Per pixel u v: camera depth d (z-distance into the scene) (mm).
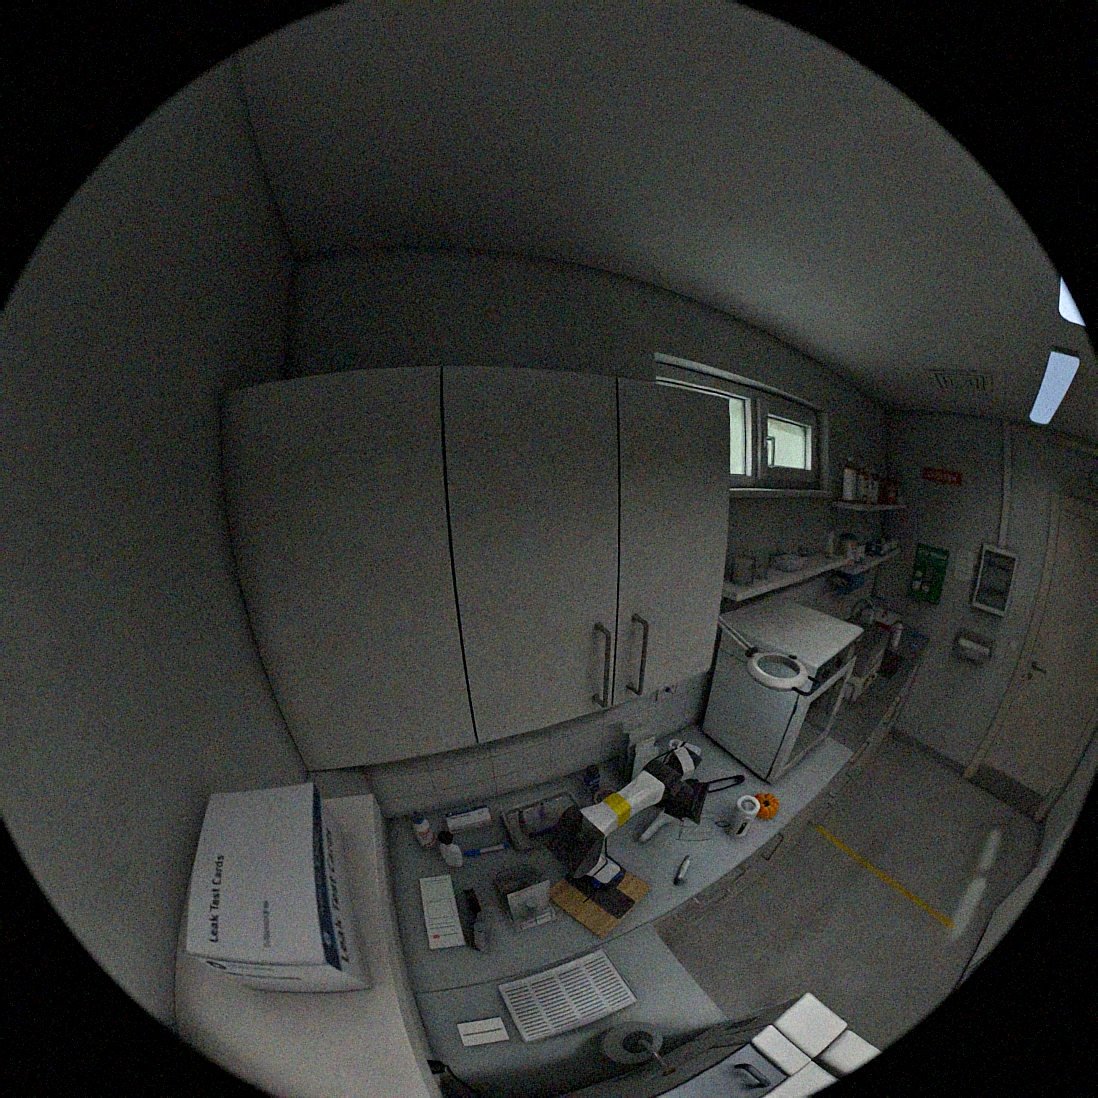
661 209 486
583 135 292
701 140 256
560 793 1047
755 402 1195
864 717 1116
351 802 259
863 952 435
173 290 161
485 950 504
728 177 334
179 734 198
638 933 549
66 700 71
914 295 420
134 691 152
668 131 253
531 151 336
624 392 553
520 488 528
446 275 658
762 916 931
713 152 278
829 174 211
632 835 869
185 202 98
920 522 1585
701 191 398
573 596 606
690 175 358
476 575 534
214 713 272
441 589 519
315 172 273
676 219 513
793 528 1343
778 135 178
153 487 207
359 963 106
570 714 669
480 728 601
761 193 348
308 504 420
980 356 445
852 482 1340
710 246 594
